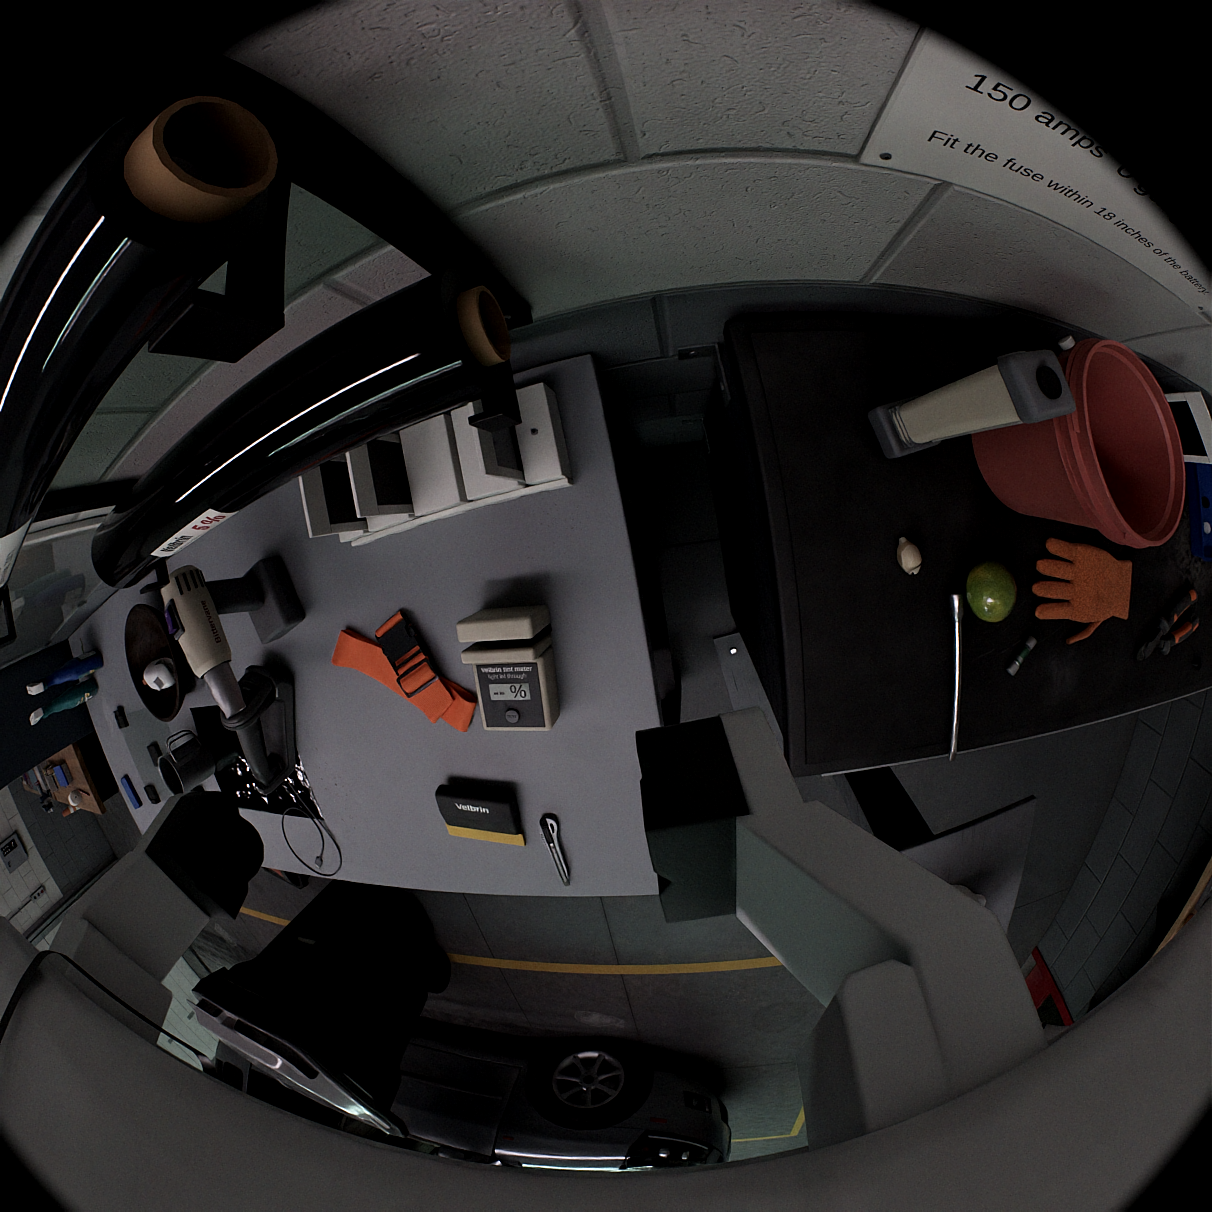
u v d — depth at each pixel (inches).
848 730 18.88
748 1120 105.45
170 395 8.87
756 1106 100.30
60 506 8.96
